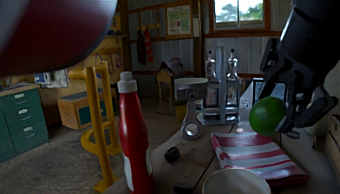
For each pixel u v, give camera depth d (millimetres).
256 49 3114
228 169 313
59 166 1915
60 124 3150
